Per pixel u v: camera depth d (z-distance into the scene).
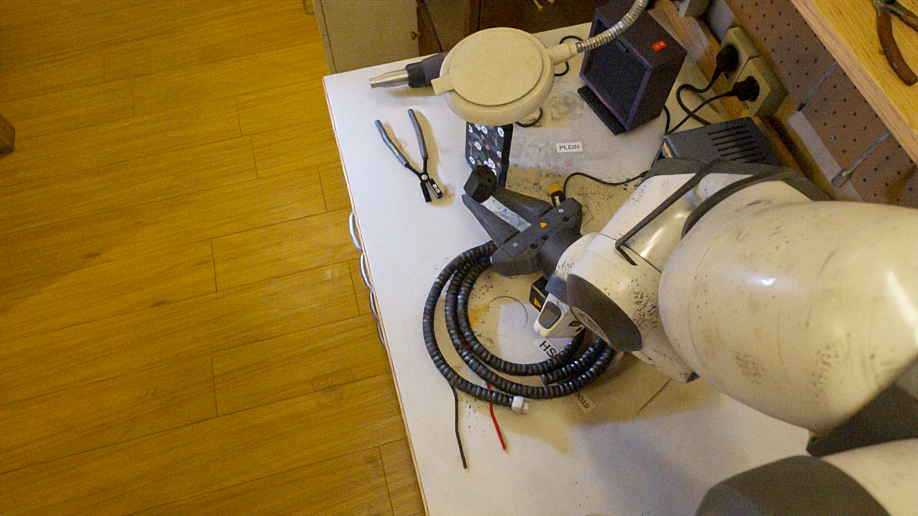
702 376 0.341
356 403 1.749
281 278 1.931
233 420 1.730
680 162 0.552
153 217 2.038
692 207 0.532
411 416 0.882
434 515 0.821
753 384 0.279
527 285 0.974
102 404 1.754
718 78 1.130
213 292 1.912
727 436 0.865
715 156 0.973
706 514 0.210
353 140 1.108
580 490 0.834
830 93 0.875
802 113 0.984
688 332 0.325
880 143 0.753
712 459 0.851
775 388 0.265
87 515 1.620
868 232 0.236
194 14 2.473
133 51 2.382
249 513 1.619
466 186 0.817
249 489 1.646
